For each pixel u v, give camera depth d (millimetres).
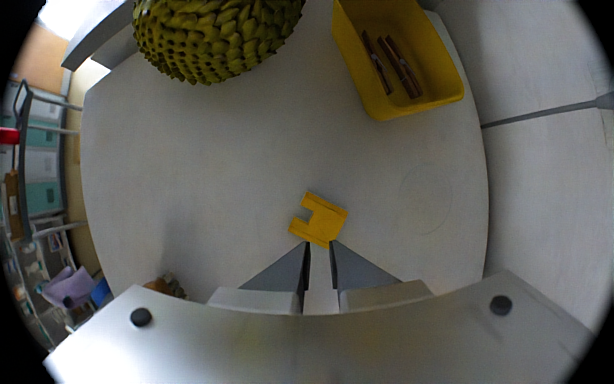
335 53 158
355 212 168
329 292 171
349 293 52
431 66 141
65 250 730
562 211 87
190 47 74
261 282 64
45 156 514
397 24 149
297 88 157
